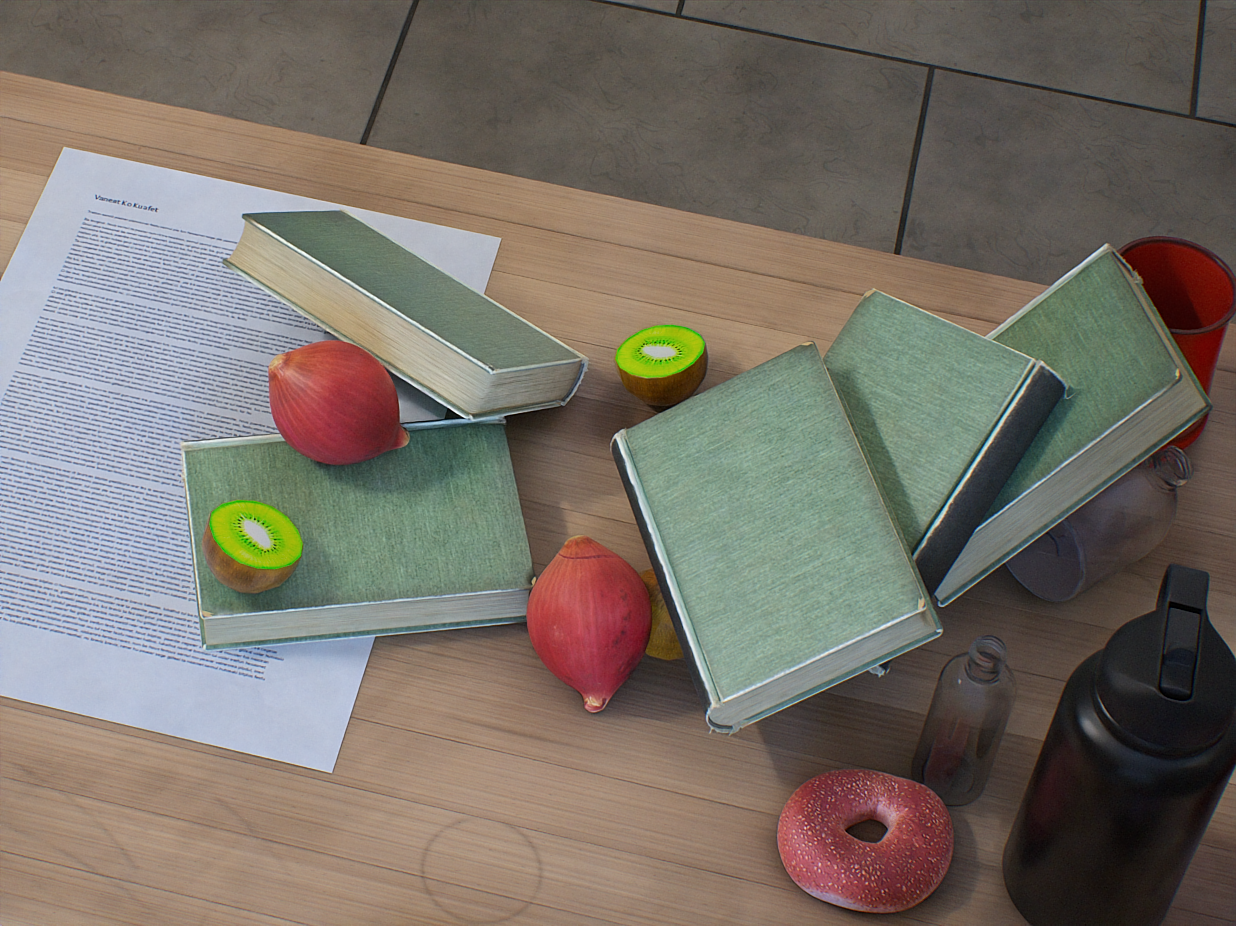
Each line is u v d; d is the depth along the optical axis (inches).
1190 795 54.25
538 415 67.82
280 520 62.40
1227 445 68.15
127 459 66.34
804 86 128.01
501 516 64.03
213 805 60.33
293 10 129.83
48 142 73.10
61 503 65.41
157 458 66.40
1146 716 53.27
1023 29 131.19
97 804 60.22
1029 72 129.29
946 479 61.31
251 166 72.89
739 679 59.60
